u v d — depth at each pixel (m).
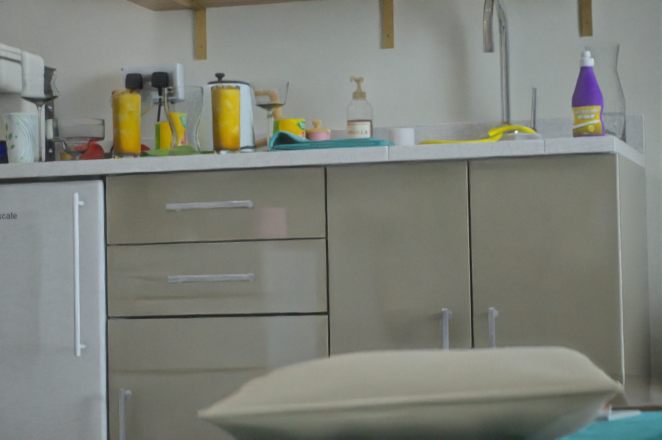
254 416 1.560
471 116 4.337
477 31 4.341
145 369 4.002
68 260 4.054
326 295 3.902
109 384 4.023
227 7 4.511
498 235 3.806
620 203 3.767
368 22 4.413
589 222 3.756
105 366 4.030
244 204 3.917
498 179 3.811
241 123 4.285
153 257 4.010
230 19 4.508
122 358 4.017
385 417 1.556
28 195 4.086
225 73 4.506
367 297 3.875
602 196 3.751
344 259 3.892
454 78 4.351
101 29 4.598
